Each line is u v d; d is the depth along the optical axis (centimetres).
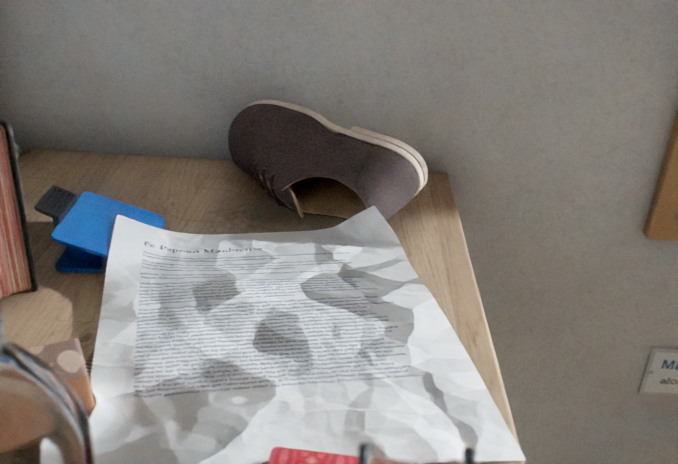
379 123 72.9
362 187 58.4
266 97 71.9
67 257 53.7
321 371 42.8
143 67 70.8
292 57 70.0
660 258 79.3
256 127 65.1
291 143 62.6
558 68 69.9
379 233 58.6
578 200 76.3
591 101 71.3
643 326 83.5
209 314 47.6
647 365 85.7
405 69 70.3
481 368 44.6
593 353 85.4
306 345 45.1
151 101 72.4
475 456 20.3
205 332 45.7
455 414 40.0
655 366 85.6
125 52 70.1
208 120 73.1
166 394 40.2
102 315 47.0
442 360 44.4
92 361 42.6
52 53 70.3
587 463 93.5
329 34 68.9
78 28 69.2
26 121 73.6
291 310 48.6
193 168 71.9
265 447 36.9
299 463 33.7
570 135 73.0
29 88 72.0
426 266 56.1
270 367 42.9
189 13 68.3
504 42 68.8
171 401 39.7
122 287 49.9
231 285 51.1
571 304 82.3
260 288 50.9
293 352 44.4
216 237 58.4
